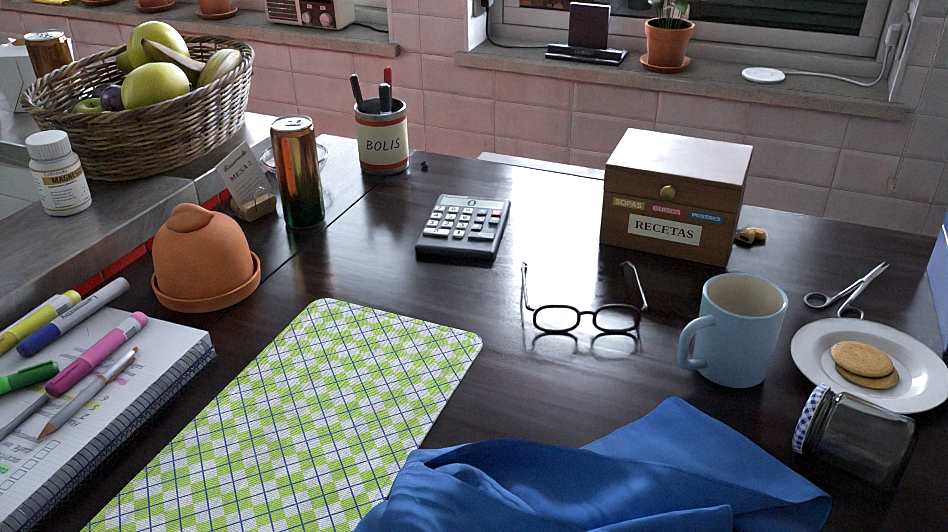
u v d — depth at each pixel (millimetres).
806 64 1833
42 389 725
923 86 1588
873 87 1734
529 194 1129
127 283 857
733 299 794
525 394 763
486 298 904
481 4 1973
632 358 808
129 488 663
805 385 770
